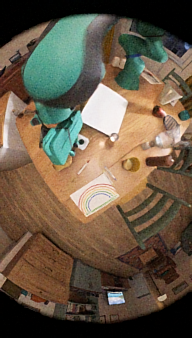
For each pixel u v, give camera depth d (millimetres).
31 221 1183
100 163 438
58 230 1205
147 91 431
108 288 788
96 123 382
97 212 447
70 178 436
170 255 1402
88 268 1131
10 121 458
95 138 433
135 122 437
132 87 402
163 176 1235
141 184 758
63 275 648
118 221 1232
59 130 206
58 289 333
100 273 1165
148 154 446
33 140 420
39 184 1168
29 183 1161
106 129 405
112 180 444
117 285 979
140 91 430
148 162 418
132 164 436
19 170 1145
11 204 1156
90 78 55
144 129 440
